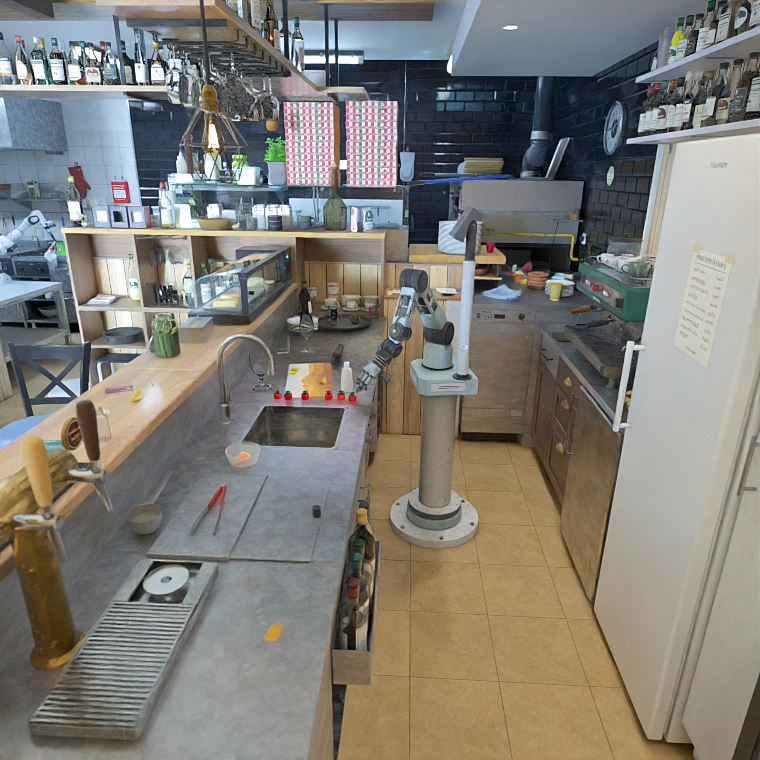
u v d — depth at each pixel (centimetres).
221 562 138.1
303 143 375.8
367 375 234.5
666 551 173.9
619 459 218.5
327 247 390.6
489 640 227.5
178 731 96.4
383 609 242.9
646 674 185.4
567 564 272.4
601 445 233.7
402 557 275.9
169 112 616.6
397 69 590.6
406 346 382.3
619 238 319.5
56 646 108.3
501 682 208.8
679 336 169.4
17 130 551.8
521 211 464.4
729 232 144.5
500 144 592.3
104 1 162.2
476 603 247.0
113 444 149.4
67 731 94.4
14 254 614.6
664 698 177.1
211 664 109.6
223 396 210.1
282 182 393.4
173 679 106.3
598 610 231.9
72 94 359.8
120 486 150.6
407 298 234.0
